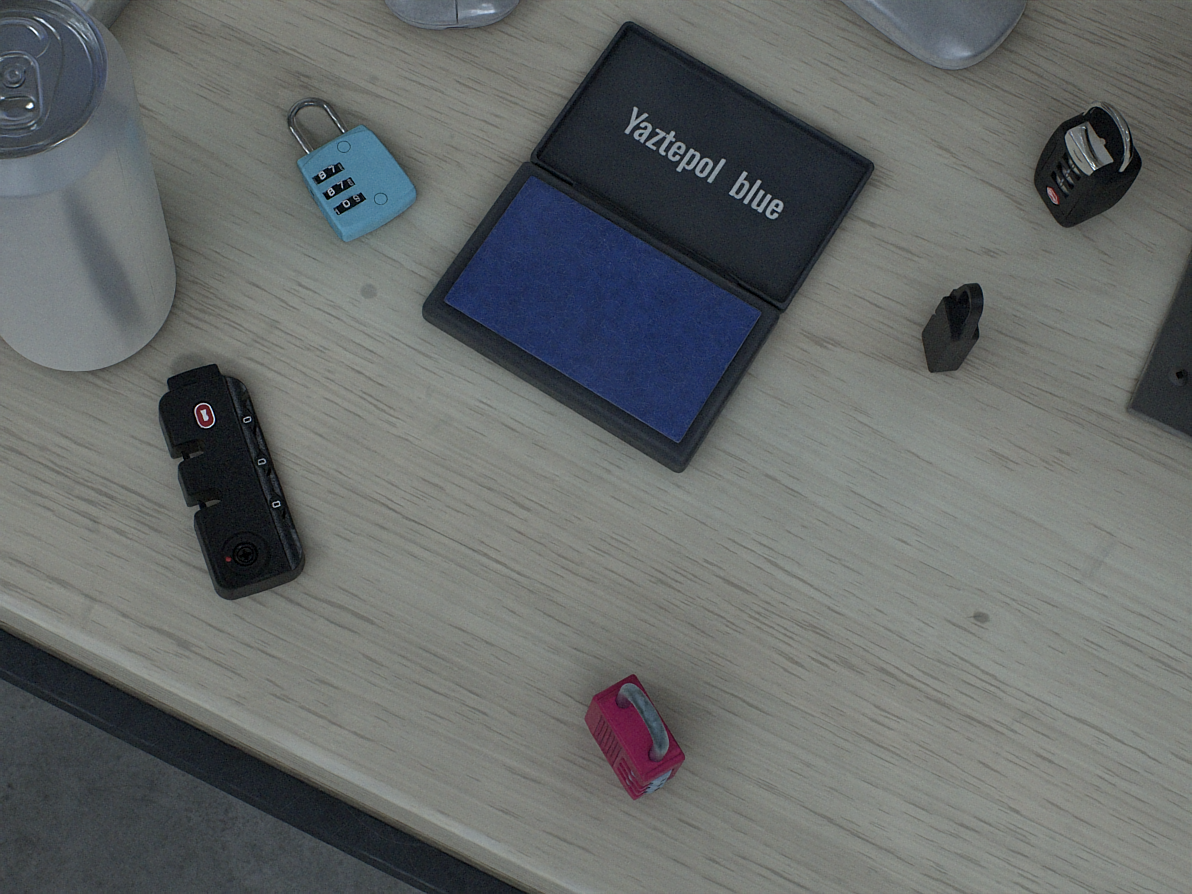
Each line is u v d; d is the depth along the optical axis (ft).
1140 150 2.638
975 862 2.325
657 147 2.571
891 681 2.384
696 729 2.347
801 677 2.377
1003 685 2.394
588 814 2.305
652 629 2.380
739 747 2.344
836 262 2.549
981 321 2.540
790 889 2.297
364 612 2.357
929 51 2.608
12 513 2.358
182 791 5.200
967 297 2.402
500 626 2.365
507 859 2.293
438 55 2.594
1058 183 2.544
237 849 5.166
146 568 2.351
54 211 2.018
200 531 2.331
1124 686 2.406
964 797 2.348
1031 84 2.655
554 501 2.419
